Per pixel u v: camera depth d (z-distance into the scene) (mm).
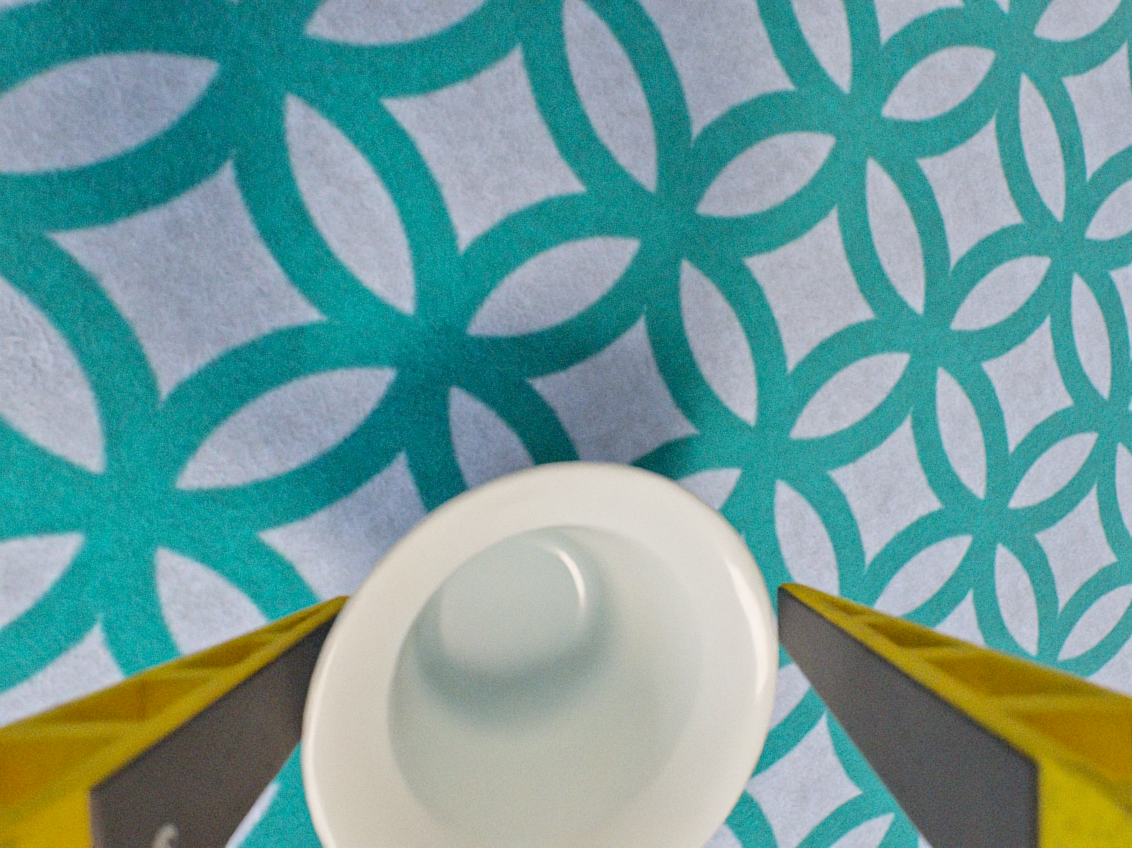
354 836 97
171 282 123
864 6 173
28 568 119
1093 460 226
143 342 122
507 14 140
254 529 132
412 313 139
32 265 115
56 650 122
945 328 195
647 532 115
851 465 187
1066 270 211
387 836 101
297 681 92
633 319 158
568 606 152
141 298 121
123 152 118
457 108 138
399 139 135
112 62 116
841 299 180
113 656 126
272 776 84
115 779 56
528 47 142
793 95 168
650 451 163
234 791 75
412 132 135
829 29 169
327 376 134
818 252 175
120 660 126
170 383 124
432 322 141
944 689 68
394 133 134
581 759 132
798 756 191
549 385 152
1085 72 205
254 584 133
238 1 122
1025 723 59
